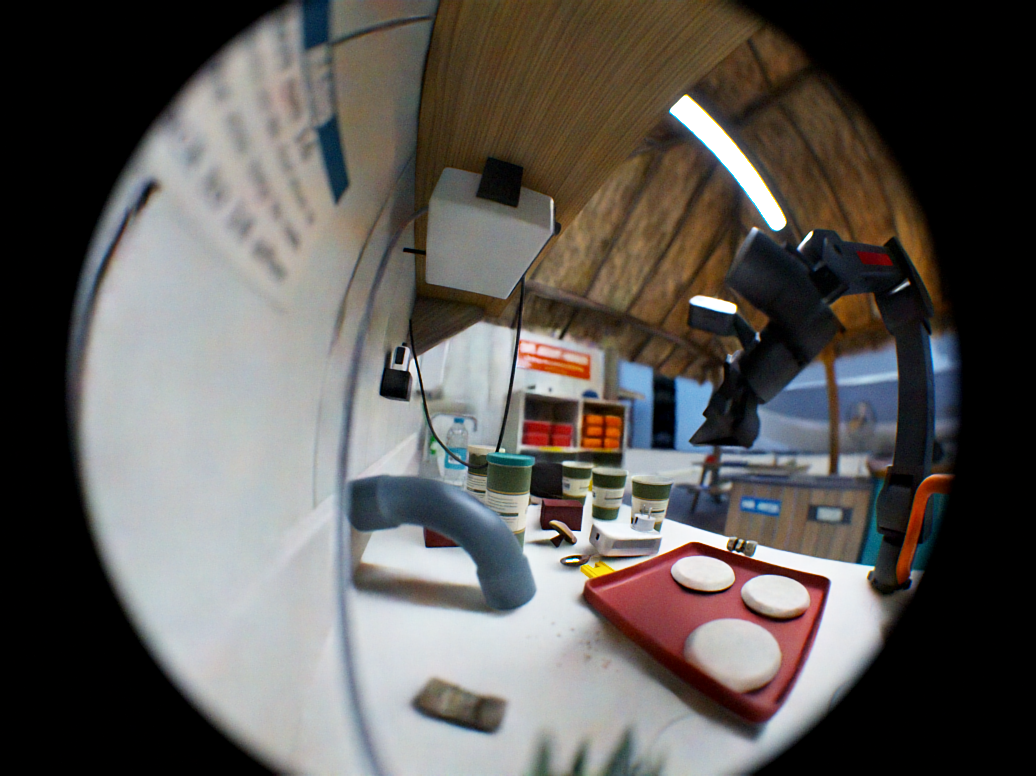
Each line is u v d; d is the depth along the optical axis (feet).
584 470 1.899
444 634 0.472
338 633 0.166
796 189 3.466
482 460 1.418
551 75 0.390
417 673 0.312
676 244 7.908
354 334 0.761
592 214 7.129
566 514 1.394
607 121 0.536
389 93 0.307
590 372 8.882
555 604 0.664
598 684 0.304
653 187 6.207
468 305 2.203
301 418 0.457
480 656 0.408
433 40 0.243
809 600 0.247
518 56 0.326
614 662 0.370
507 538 0.678
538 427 6.166
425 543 0.992
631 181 6.087
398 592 0.619
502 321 10.285
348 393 0.470
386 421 1.645
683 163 5.265
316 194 0.289
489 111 0.551
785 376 0.443
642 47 0.211
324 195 0.315
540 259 1.487
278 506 0.338
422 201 1.019
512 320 10.133
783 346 0.423
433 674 0.320
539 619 0.582
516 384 7.911
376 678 0.260
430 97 0.470
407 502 0.641
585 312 10.394
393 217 0.824
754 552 0.729
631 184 6.171
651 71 0.287
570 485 1.914
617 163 0.717
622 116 0.498
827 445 8.165
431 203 0.712
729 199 5.929
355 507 0.609
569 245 8.073
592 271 8.890
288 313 0.346
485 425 7.432
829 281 0.283
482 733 0.177
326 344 0.552
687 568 0.716
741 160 1.761
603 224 7.400
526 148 0.718
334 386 0.651
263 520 0.278
